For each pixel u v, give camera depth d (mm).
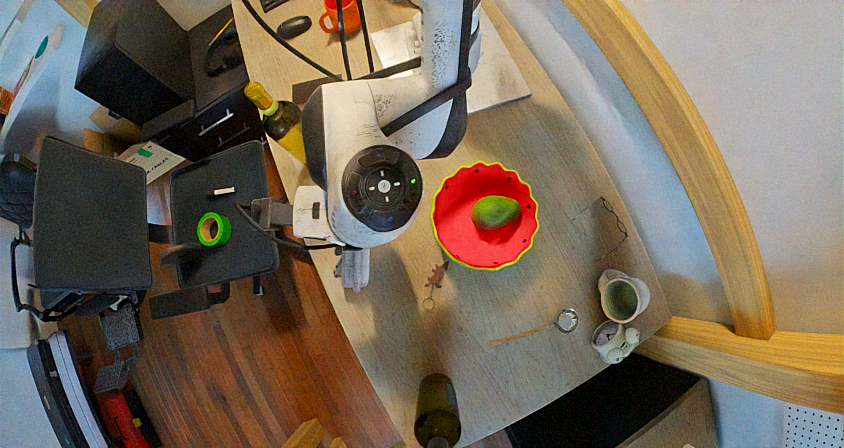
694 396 571
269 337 1346
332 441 1268
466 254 642
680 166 463
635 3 417
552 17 645
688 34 354
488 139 709
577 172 698
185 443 1234
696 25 331
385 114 300
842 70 118
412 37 680
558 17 626
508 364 634
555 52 710
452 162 701
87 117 1086
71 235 524
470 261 618
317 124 284
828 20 105
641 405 667
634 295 622
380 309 653
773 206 324
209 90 1002
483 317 650
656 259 689
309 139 288
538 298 655
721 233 419
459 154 704
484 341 642
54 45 531
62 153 503
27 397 665
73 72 806
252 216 405
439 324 648
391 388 626
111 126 1213
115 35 531
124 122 1261
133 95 720
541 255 669
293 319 1360
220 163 1000
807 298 273
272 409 1289
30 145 814
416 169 270
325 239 382
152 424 1240
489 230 670
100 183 657
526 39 794
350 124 274
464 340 642
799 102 217
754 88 286
